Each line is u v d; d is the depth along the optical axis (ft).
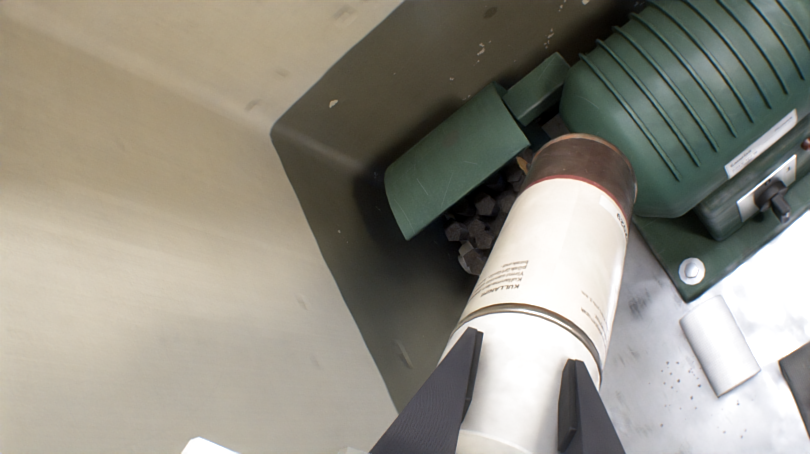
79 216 0.940
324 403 1.161
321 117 1.779
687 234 1.839
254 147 1.591
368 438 1.196
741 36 1.164
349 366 1.311
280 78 1.593
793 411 1.603
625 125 1.257
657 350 1.861
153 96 1.344
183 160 1.292
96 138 1.092
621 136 1.264
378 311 1.570
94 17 1.201
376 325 1.516
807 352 1.584
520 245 0.773
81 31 1.207
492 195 1.401
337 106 1.772
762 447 1.625
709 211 1.486
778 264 1.722
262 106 1.643
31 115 0.973
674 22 1.238
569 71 1.416
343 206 1.801
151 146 1.226
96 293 0.876
